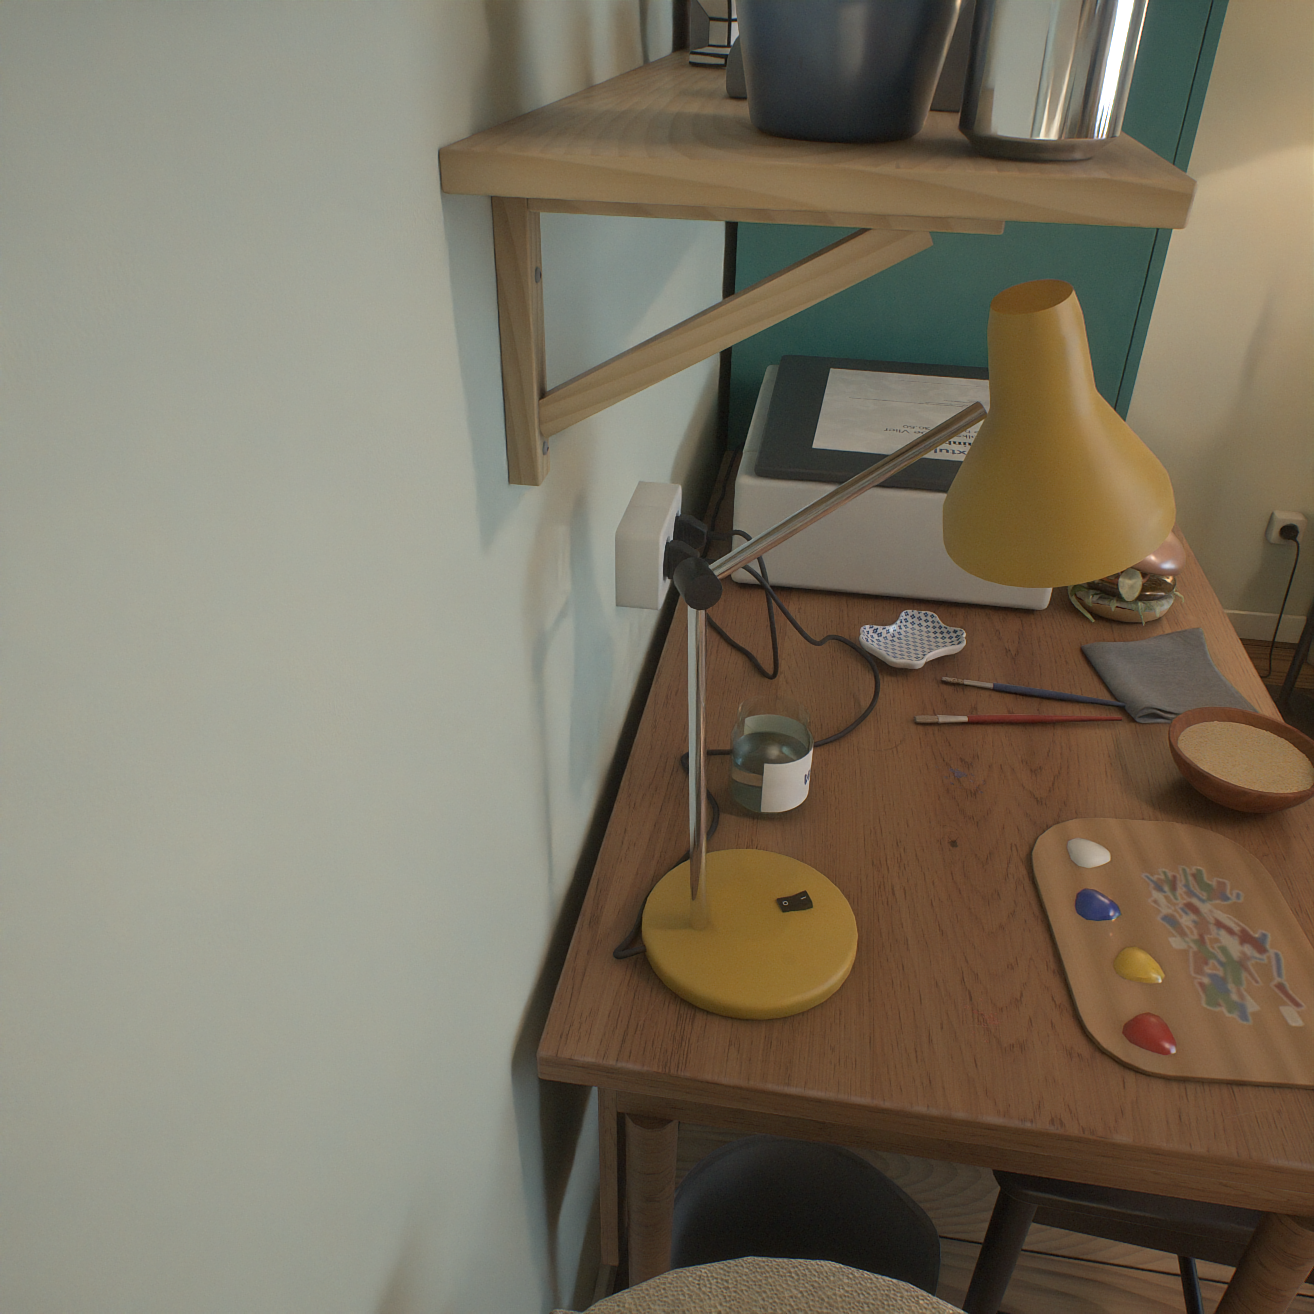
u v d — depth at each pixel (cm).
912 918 84.5
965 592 124.1
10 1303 26.2
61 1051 27.1
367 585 42.9
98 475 26.4
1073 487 63.5
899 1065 73.1
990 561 66.8
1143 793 97.9
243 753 34.6
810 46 46.3
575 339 72.7
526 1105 81.1
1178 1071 72.5
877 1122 71.6
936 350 156.5
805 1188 126.6
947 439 64.5
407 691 48.3
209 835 33.0
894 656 114.9
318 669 39.3
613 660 98.9
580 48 66.6
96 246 25.5
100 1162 29.2
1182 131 138.0
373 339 41.2
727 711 107.5
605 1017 76.0
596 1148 118.2
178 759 31.0
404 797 49.3
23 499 24.0
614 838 91.6
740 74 63.6
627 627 104.7
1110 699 110.5
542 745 74.8
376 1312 52.4
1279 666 258.3
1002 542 65.8
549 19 59.6
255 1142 38.1
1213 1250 98.8
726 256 158.3
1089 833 92.5
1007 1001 77.8
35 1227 26.8
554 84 61.8
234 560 32.9
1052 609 125.9
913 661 111.5
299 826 39.0
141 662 28.8
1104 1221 100.1
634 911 84.6
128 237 26.6
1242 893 86.7
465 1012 62.5
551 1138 92.1
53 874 26.2
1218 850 91.0
